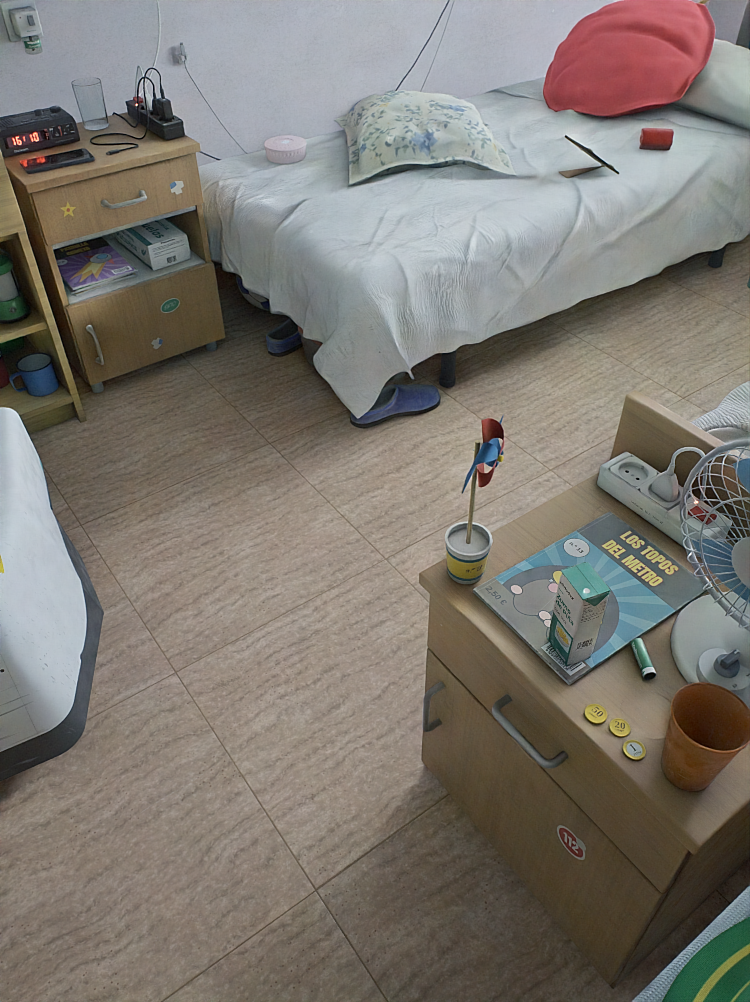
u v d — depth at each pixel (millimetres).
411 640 1598
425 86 2697
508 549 1062
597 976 1157
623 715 878
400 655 1572
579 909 1079
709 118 2506
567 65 2529
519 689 963
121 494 1924
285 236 1959
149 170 1938
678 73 2390
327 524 1841
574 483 1935
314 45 2390
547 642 943
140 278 2120
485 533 1006
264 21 2265
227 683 1529
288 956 1180
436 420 2123
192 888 1253
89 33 2025
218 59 2248
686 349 2360
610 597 992
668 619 974
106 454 2035
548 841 1071
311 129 2537
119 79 2126
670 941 1189
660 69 2379
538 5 2786
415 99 2269
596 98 2467
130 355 2187
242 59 2287
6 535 1298
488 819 1213
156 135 2006
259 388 2240
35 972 1169
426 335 1934
